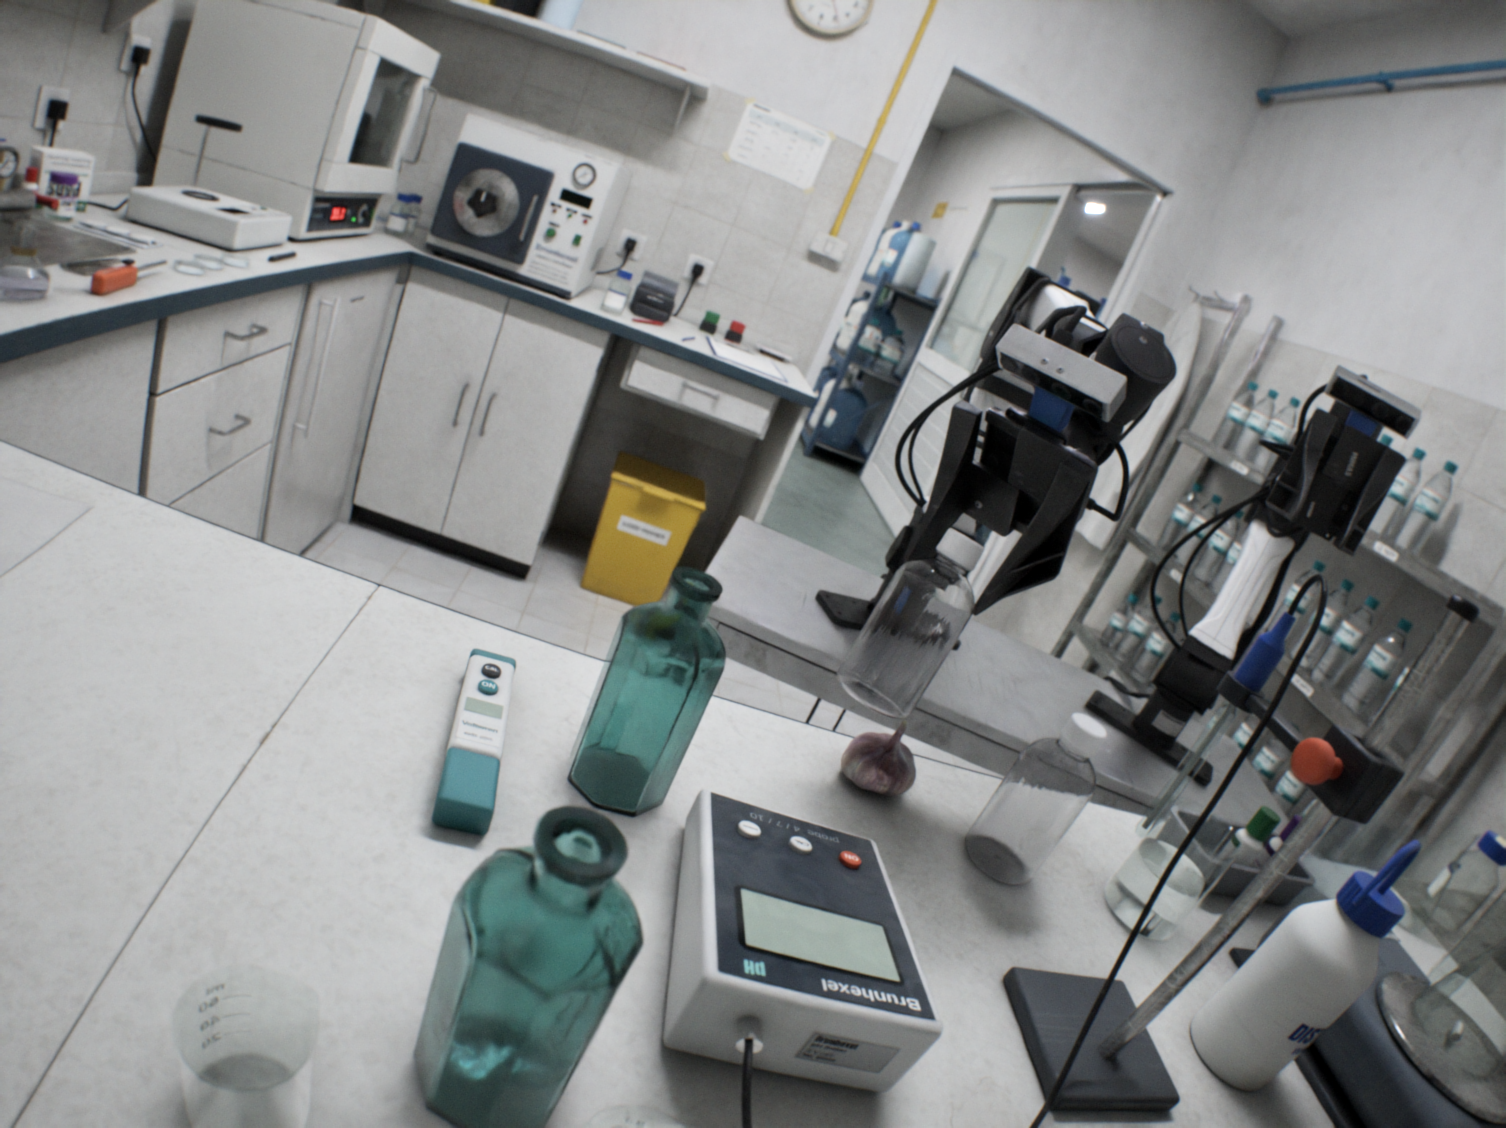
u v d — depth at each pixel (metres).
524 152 1.978
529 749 0.499
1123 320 0.545
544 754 0.501
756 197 2.542
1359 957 0.386
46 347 0.760
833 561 1.150
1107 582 2.677
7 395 0.741
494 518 2.380
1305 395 1.986
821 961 0.351
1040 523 0.523
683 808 0.508
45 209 1.085
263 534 1.764
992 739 0.870
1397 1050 0.401
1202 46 2.348
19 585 0.406
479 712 0.477
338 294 1.687
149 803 0.332
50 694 0.353
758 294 2.675
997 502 0.584
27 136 1.122
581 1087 0.307
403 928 0.343
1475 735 1.224
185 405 1.195
